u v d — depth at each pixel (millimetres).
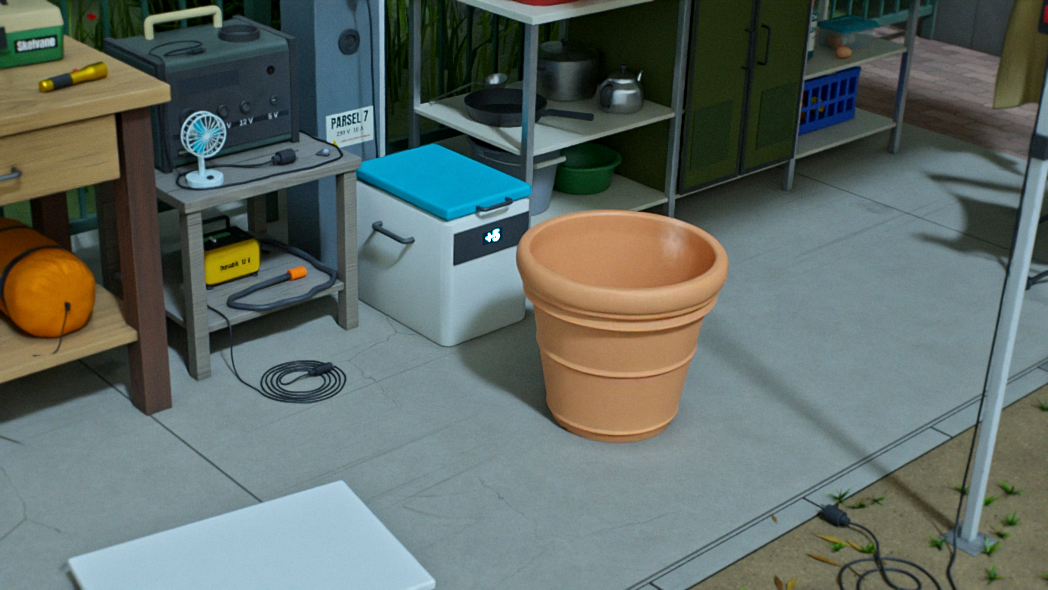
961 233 4810
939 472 3479
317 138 3957
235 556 2968
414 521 3226
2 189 3116
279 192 4937
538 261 3607
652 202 4642
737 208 4943
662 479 3412
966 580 3097
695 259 3623
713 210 4919
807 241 4708
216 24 3897
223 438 3511
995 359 3042
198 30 3866
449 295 3905
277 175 3718
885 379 3888
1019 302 2979
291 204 4313
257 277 3997
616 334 3362
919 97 6123
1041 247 4727
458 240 3843
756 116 4816
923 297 4356
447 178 3989
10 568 3026
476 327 4009
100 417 3580
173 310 3801
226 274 3920
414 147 4572
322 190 4191
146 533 3152
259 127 3847
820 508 3321
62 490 3289
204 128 3601
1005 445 3602
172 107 3653
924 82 6318
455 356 3924
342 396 3711
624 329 3332
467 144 5424
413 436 3548
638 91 4507
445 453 3483
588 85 4634
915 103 6048
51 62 3403
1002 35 6670
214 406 3645
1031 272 4546
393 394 3729
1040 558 3178
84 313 3465
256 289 3912
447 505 3286
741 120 4767
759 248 4644
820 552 3171
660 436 3586
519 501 3310
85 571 2907
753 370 3909
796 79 4895
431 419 3623
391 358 3902
